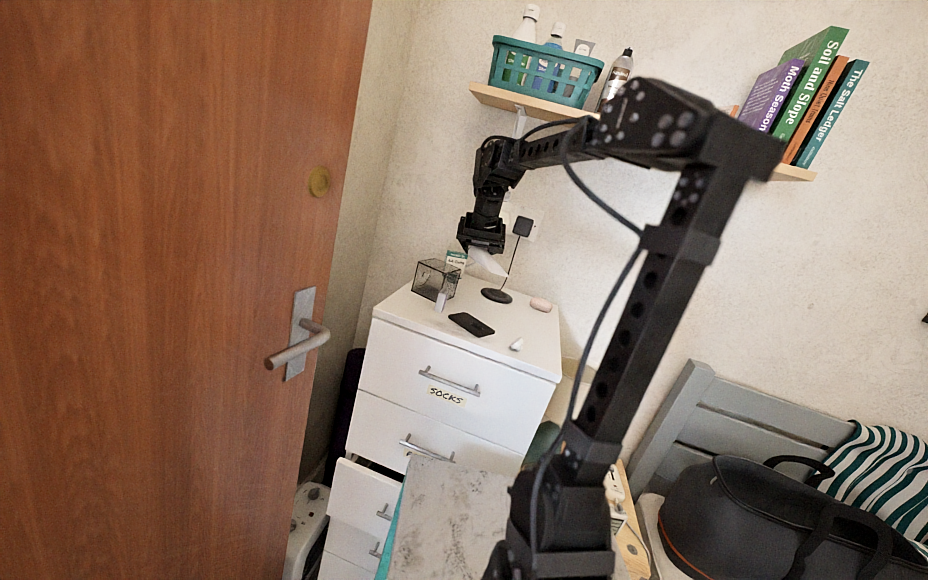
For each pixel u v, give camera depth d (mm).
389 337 769
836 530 992
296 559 985
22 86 233
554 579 403
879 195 869
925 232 869
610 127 356
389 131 1056
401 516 504
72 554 378
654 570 936
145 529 454
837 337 975
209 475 525
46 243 271
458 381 761
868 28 791
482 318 861
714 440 1077
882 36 790
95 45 257
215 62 333
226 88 350
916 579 779
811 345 995
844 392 1010
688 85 893
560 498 350
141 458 412
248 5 341
